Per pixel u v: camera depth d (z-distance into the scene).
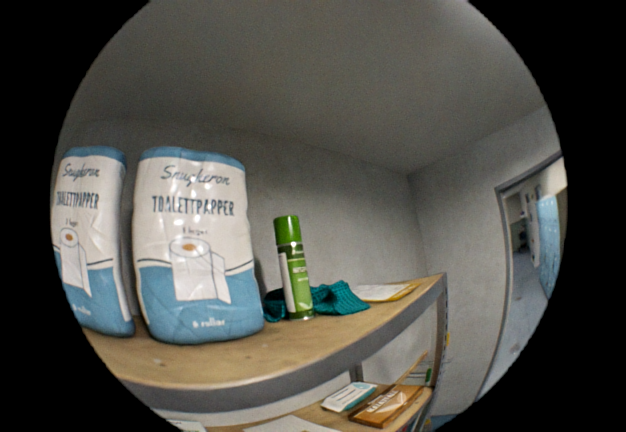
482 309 0.806
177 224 0.254
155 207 0.241
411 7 0.233
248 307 0.288
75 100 0.144
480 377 0.516
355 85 0.551
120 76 0.243
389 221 1.050
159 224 0.236
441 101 0.614
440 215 1.170
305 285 0.382
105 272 0.159
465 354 0.774
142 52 0.226
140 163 0.248
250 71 0.443
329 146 0.896
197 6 0.186
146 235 0.222
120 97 0.312
